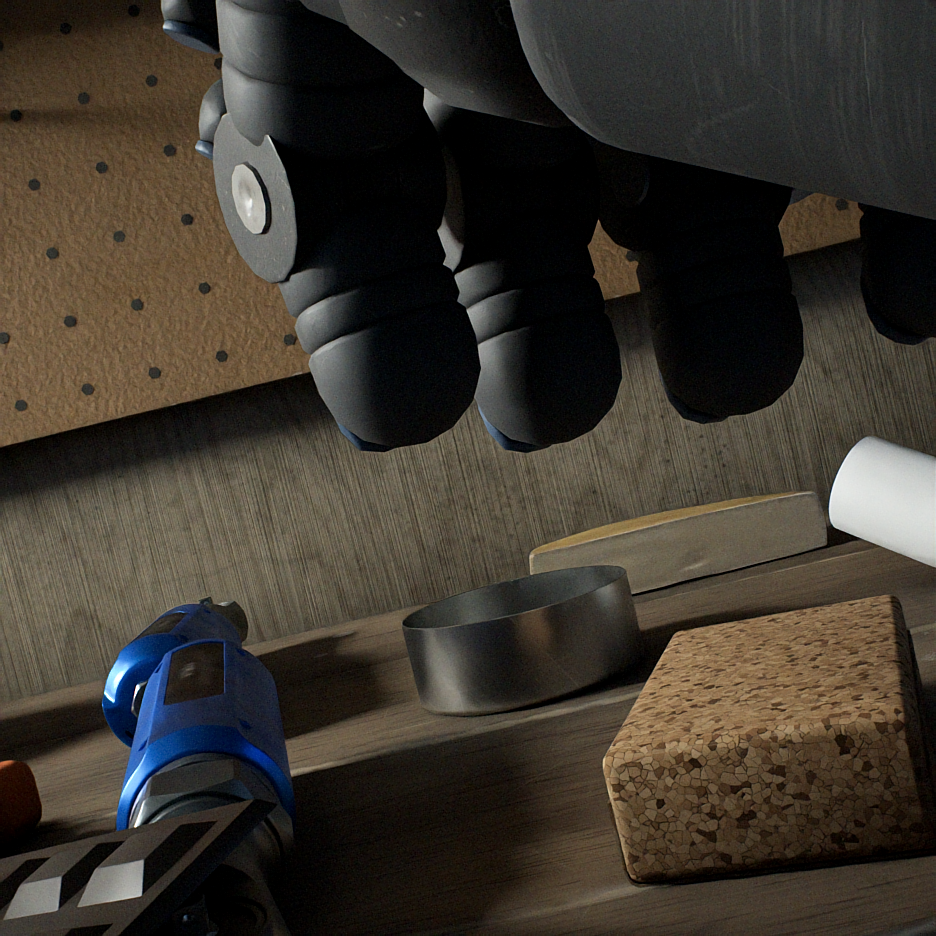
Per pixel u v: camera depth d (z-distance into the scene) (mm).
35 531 760
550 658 442
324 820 375
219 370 724
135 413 727
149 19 712
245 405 751
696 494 748
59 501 758
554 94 71
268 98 142
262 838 289
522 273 167
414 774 400
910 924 178
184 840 243
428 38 73
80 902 248
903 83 55
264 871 278
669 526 612
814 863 260
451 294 154
